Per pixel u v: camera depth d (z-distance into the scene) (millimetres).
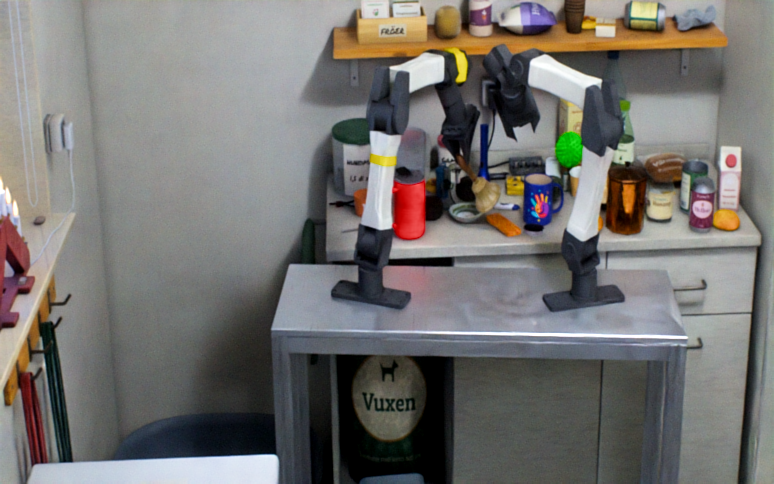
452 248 3392
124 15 3711
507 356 3008
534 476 3636
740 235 3410
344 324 3044
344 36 3654
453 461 3613
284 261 3965
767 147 3399
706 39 3565
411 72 3104
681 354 2970
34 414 2888
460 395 3549
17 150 3132
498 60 3134
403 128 3081
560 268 3440
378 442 3901
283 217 3920
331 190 3736
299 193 3897
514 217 3541
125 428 4127
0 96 3088
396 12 3640
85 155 3689
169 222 3913
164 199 3889
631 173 3399
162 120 3812
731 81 3702
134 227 3914
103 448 3858
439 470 4030
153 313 4005
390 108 3057
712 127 3874
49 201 3181
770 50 3357
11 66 3066
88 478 2608
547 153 3866
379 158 3080
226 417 4077
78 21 3633
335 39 3630
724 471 3651
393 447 3902
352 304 3131
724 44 3571
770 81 3363
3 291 2810
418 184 3378
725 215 3432
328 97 3807
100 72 3761
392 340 3018
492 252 3399
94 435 3728
